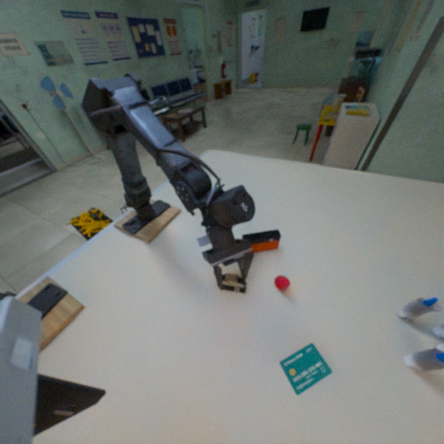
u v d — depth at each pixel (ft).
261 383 1.103
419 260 1.598
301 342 1.236
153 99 13.203
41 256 5.503
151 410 1.057
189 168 1.143
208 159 3.424
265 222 2.094
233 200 0.998
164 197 2.630
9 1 7.054
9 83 7.614
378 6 15.533
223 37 18.472
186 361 1.212
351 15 16.484
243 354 1.214
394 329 1.246
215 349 1.247
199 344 1.276
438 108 3.957
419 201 2.136
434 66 3.626
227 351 1.233
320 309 1.376
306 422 0.976
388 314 1.314
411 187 2.335
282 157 8.915
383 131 4.624
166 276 1.689
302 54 19.633
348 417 0.977
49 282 1.681
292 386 1.078
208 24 16.703
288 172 2.849
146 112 1.087
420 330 1.230
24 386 0.261
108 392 1.130
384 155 4.940
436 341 1.180
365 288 1.461
